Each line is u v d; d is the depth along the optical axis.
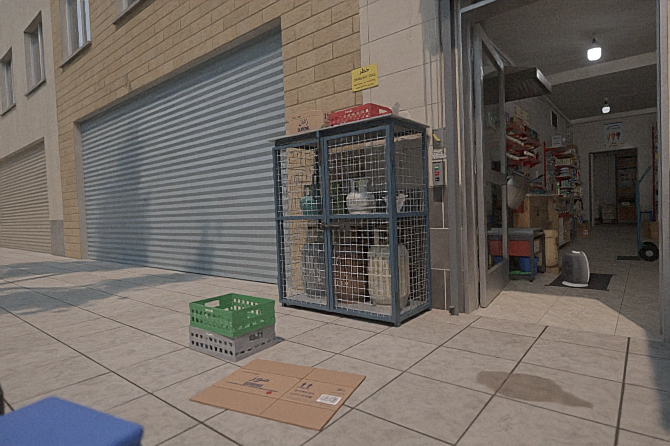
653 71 6.914
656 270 4.068
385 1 3.017
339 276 2.893
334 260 2.757
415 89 2.894
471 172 2.780
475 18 2.730
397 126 2.719
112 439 0.616
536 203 4.820
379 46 3.071
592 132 10.788
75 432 0.639
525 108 6.729
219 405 1.536
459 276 2.743
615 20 4.883
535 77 3.588
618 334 2.190
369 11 3.114
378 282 2.674
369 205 2.819
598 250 5.858
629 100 8.892
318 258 3.063
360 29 3.177
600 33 5.247
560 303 2.903
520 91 3.993
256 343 2.118
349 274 2.858
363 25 3.156
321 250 2.837
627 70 6.237
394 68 2.996
